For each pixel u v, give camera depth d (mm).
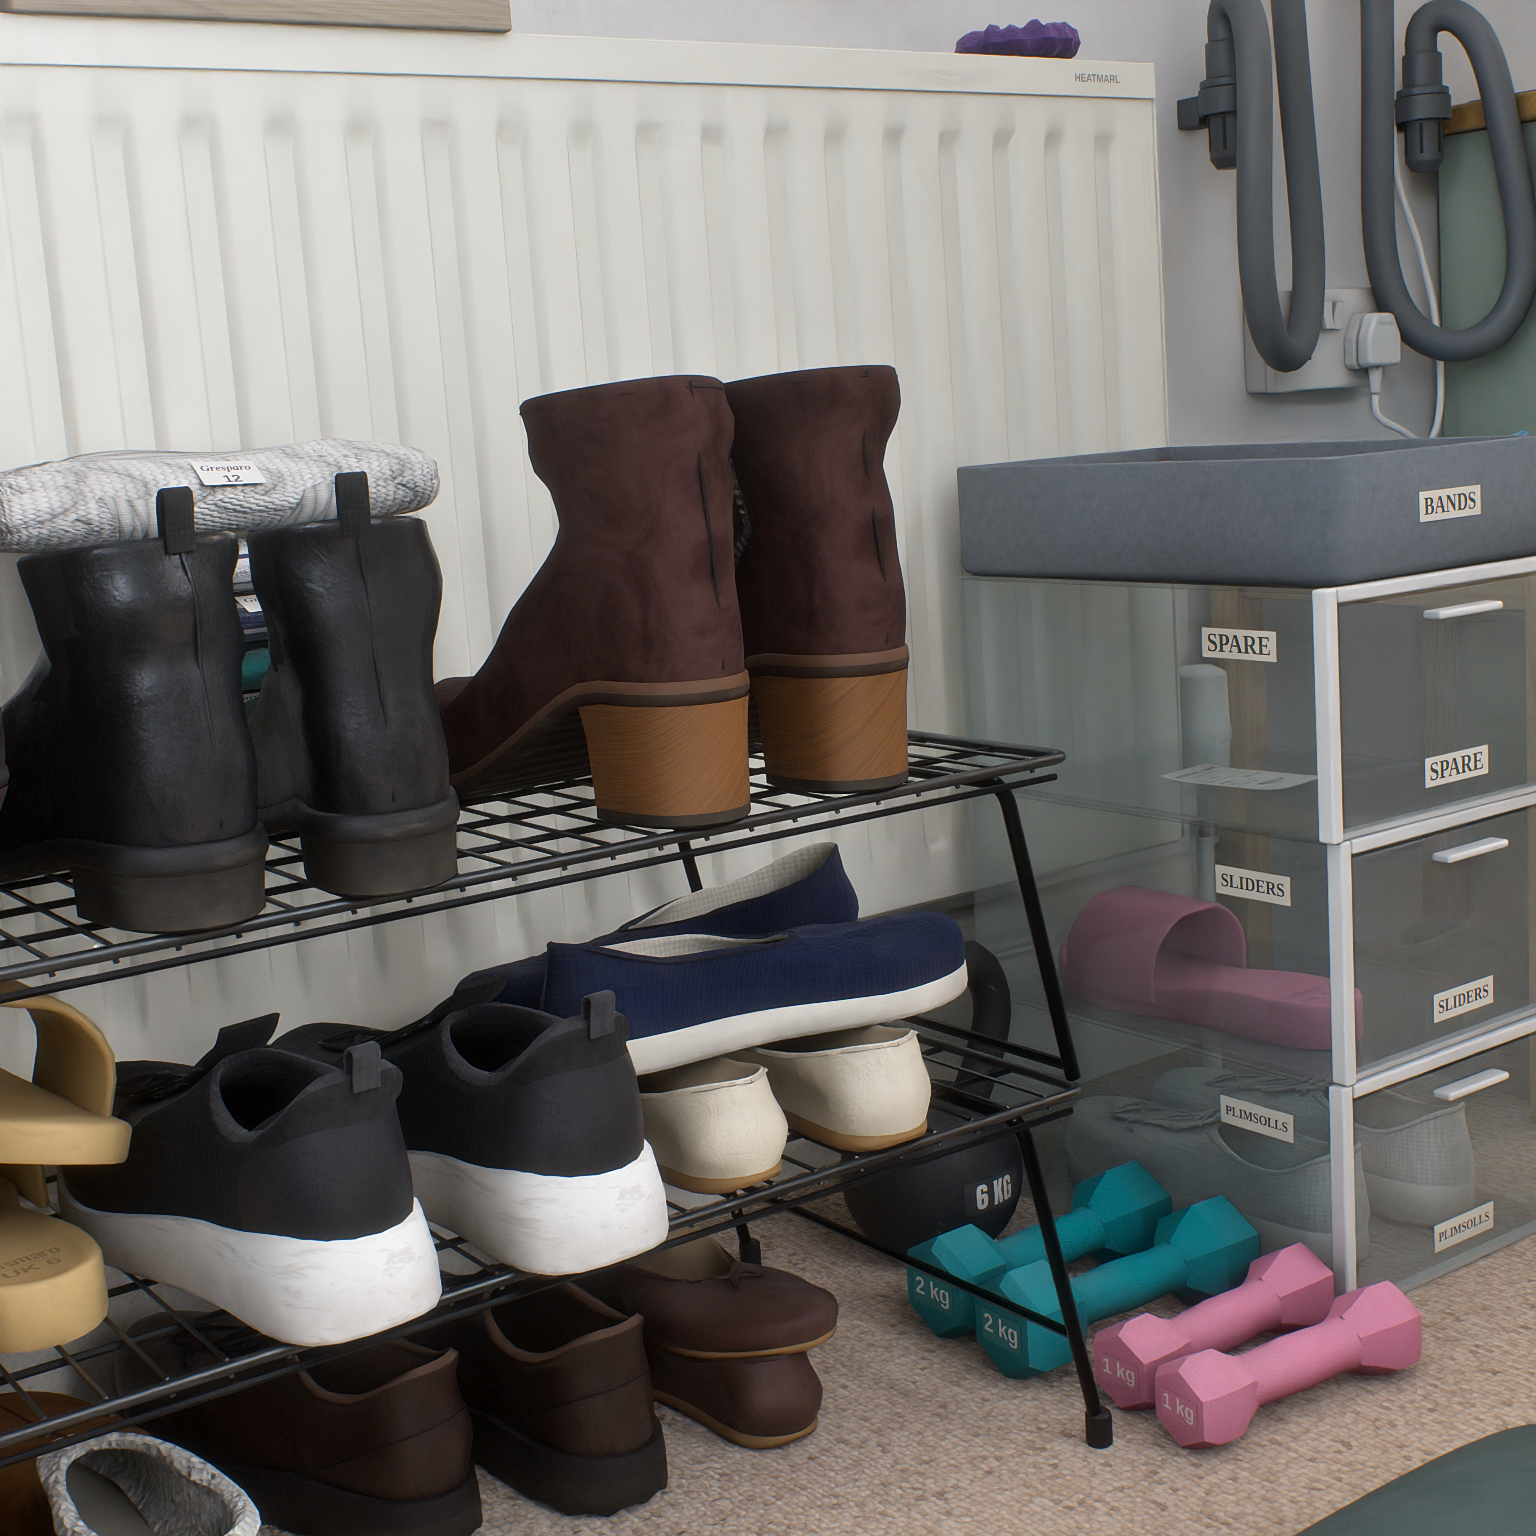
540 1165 920
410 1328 906
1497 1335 1262
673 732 951
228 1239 894
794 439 991
